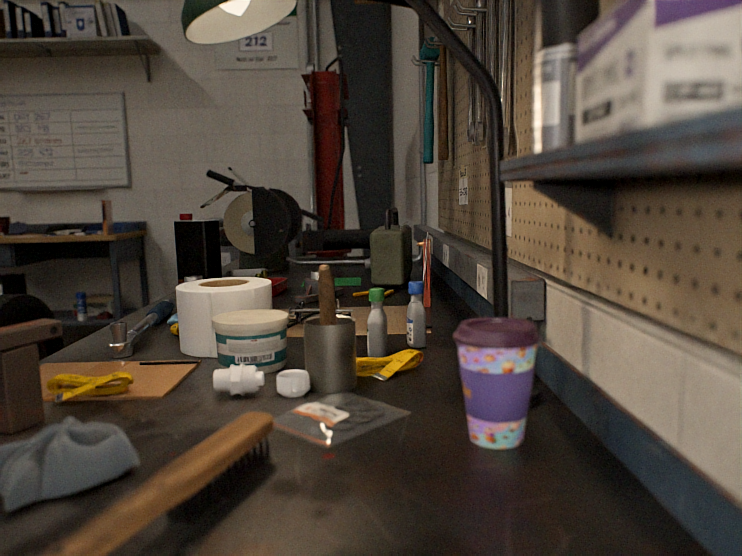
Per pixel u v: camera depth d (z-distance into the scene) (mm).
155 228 4710
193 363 910
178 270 1606
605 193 567
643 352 562
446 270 1681
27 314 2798
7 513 493
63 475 513
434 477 536
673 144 283
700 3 319
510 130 953
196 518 467
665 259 476
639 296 523
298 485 527
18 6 4190
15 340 657
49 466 514
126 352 972
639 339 569
